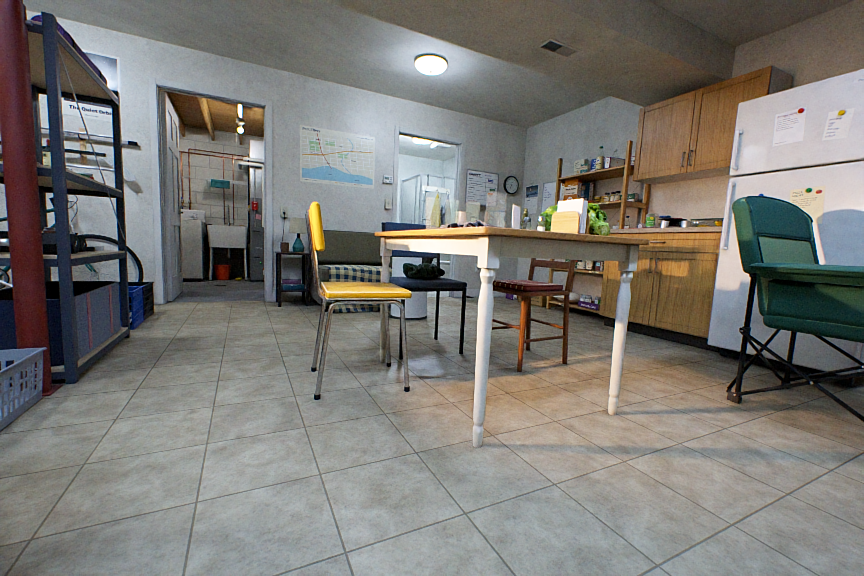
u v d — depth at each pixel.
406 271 2.310
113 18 3.072
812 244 1.952
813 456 1.312
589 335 3.114
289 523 0.890
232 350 2.243
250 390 1.662
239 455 1.159
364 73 3.854
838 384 2.124
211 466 1.097
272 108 3.873
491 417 1.503
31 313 1.476
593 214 1.561
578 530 0.910
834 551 0.880
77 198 3.023
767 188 2.306
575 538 0.884
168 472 1.060
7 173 1.402
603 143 4.208
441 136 4.744
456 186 4.993
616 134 4.060
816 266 1.454
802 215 1.952
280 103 3.901
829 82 2.058
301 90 3.975
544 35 2.550
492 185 5.174
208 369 1.902
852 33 2.485
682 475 1.161
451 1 2.242
